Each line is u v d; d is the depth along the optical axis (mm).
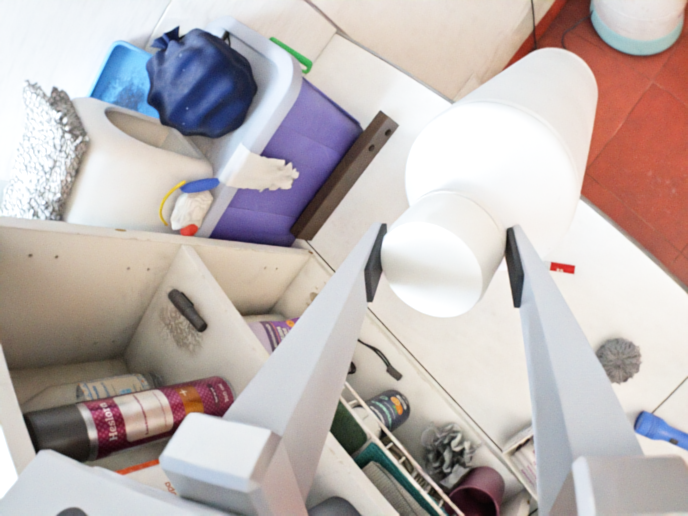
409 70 1093
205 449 58
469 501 600
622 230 542
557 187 132
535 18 1320
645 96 1236
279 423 66
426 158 150
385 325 743
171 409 401
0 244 356
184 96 484
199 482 55
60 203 444
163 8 574
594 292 560
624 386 524
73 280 458
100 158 449
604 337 547
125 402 368
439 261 115
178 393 422
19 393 453
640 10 1002
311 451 77
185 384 445
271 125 552
